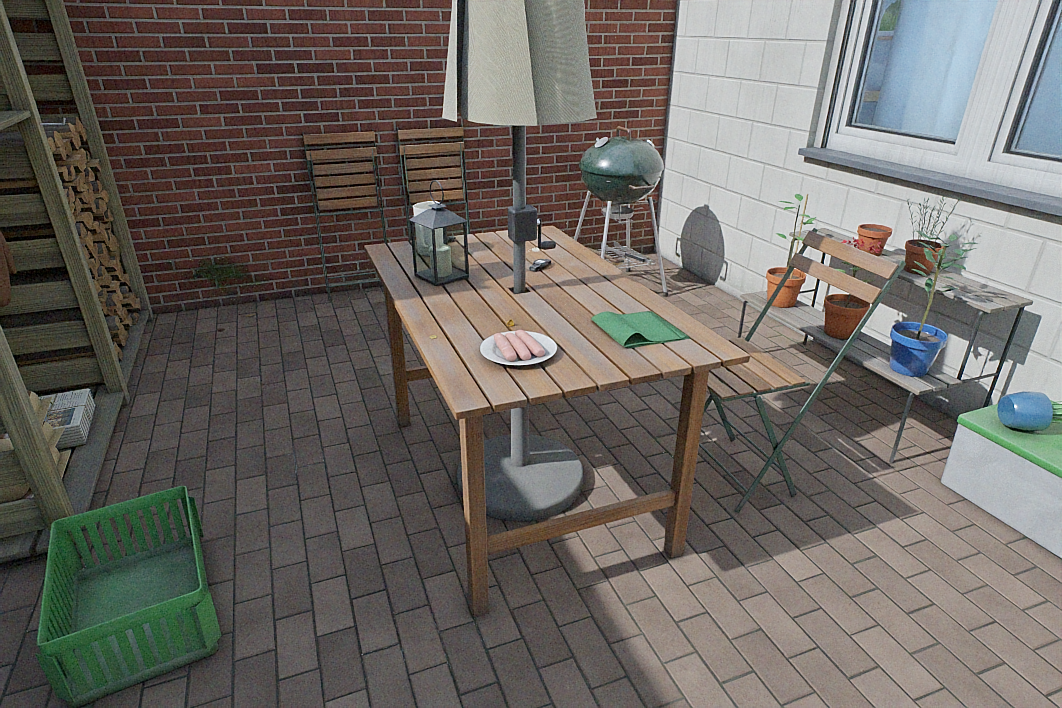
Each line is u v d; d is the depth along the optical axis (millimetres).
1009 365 2554
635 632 1822
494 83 1642
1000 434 2186
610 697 1649
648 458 2544
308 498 2332
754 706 1630
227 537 2154
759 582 1989
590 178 3727
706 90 3972
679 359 1659
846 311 2652
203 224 3672
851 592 1955
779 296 3003
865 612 1892
